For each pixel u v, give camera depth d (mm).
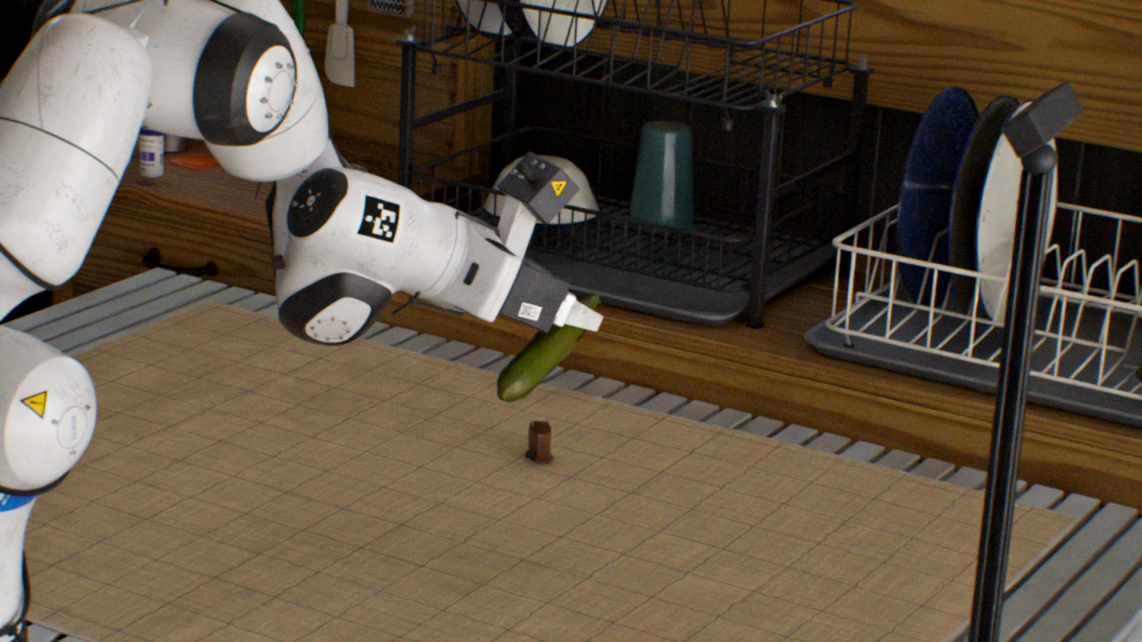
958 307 3041
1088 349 2917
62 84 1845
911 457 2722
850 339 2907
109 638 2207
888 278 3157
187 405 2753
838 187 3139
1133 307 2656
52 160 1831
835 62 3099
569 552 2432
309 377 2856
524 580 2367
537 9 2950
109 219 3418
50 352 1782
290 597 2304
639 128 3617
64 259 1846
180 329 2989
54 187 1830
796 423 2857
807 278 3134
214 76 1914
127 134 1875
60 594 2286
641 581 2376
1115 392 2691
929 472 2683
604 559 2421
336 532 2449
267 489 2541
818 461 2693
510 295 2312
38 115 1836
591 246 3058
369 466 2614
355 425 2722
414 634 2245
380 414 2756
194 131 1953
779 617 2316
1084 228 3317
